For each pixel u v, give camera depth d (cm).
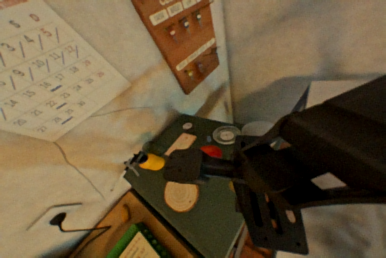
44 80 24.3
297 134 6.0
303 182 7.1
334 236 22.8
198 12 41.2
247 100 104.6
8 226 29.8
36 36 21.6
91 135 35.6
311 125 5.0
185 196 33.1
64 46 24.4
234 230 26.2
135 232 43.2
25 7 19.7
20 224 31.4
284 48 58.8
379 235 21.3
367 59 49.6
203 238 27.0
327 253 21.8
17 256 33.8
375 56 47.8
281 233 10.0
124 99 38.5
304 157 8.2
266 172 7.7
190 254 35.3
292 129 6.1
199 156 12.0
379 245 20.7
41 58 22.9
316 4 42.8
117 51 32.0
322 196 6.5
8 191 27.3
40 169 30.0
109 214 51.0
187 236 28.1
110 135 39.9
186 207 31.3
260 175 7.6
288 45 57.0
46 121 26.8
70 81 27.1
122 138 43.7
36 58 22.5
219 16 55.5
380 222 22.2
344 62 53.6
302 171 7.5
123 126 42.1
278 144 35.1
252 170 8.1
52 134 28.5
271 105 97.3
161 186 38.2
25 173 28.2
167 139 51.0
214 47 58.8
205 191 33.1
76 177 37.2
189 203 31.7
